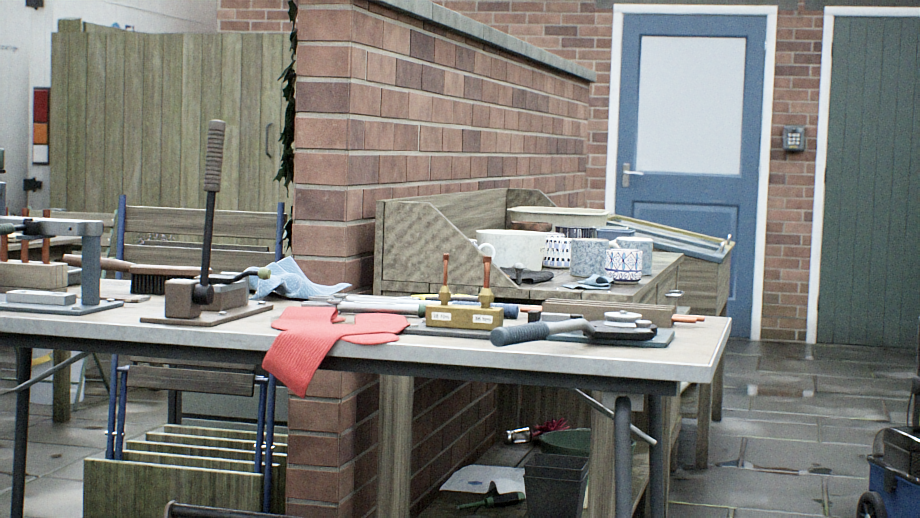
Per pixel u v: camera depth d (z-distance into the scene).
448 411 3.883
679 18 8.761
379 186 3.138
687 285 5.085
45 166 8.363
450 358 2.013
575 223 3.811
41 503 4.314
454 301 2.397
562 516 3.083
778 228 8.705
